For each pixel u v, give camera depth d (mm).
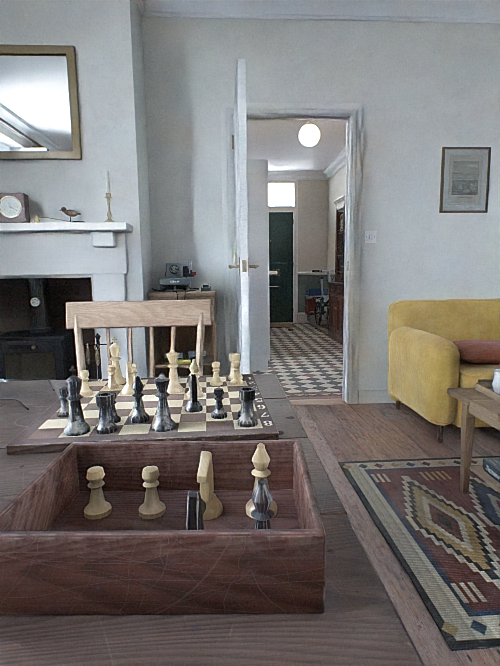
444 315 3066
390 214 3136
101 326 1335
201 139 2992
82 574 305
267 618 305
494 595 1340
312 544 301
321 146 6438
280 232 8245
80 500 452
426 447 2471
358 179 3075
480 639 1182
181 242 3074
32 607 309
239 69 2193
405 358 2782
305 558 302
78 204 2619
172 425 633
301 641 286
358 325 3213
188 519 341
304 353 5316
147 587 306
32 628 300
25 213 2496
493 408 1668
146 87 2927
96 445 463
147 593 307
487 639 1181
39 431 634
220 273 3119
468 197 3140
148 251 2947
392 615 307
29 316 3040
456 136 3092
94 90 2541
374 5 2906
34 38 2486
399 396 2898
